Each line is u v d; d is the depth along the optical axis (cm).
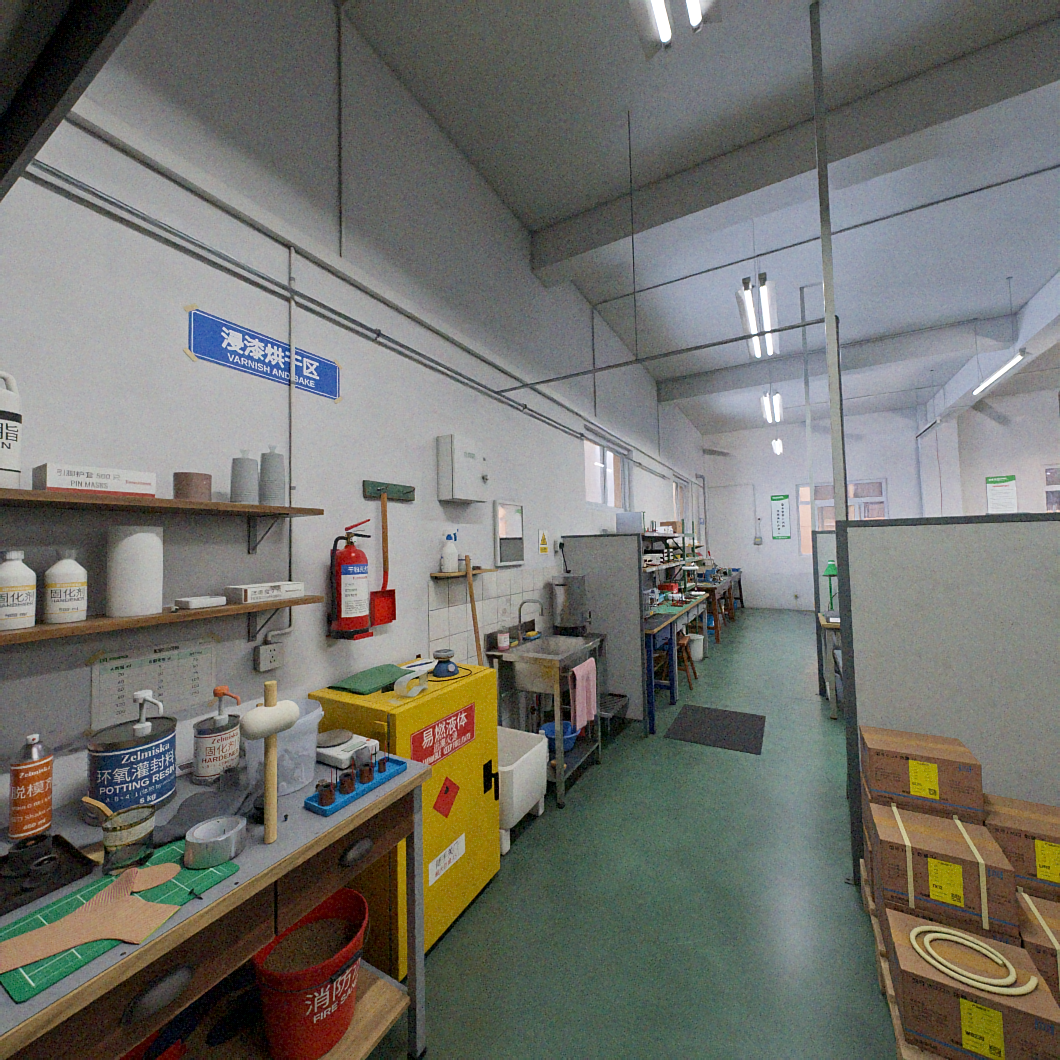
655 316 477.5
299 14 182.1
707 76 232.2
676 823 230.2
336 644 185.1
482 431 280.4
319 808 107.5
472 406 272.4
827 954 155.7
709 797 252.8
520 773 216.2
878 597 185.1
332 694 168.7
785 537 929.7
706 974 149.6
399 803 123.3
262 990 110.9
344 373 193.8
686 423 860.9
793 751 305.2
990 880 126.8
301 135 180.7
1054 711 159.9
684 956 156.3
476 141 266.3
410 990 127.1
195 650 141.4
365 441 202.0
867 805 164.9
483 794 187.9
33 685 111.2
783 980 146.9
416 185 237.7
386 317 215.8
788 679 462.1
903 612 181.1
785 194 273.3
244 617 154.5
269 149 169.0
